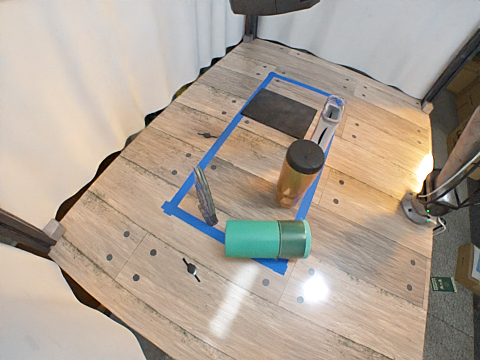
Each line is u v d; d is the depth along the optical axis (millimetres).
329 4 840
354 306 470
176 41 714
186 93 839
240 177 648
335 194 630
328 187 642
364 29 851
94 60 473
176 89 839
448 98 2566
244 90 860
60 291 413
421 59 806
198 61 869
